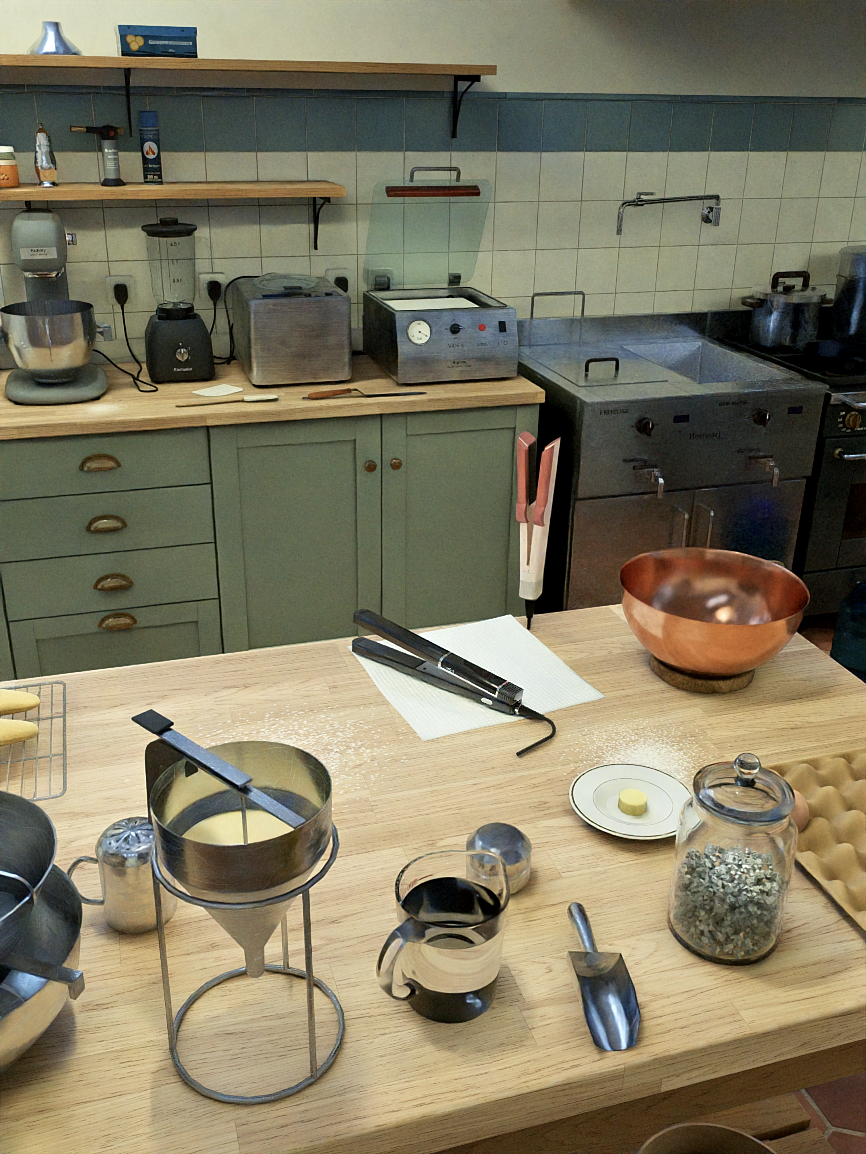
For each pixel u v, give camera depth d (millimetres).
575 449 3079
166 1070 933
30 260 2700
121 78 3016
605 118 3453
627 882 1164
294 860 831
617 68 3408
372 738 1415
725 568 1662
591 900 1137
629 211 3598
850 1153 1881
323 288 3111
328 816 862
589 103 3420
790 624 1461
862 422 3287
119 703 1485
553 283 3619
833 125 3692
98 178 3093
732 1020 992
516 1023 986
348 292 3393
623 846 1219
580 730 1440
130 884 1056
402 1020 987
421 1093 915
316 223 3270
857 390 3233
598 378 3202
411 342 3028
